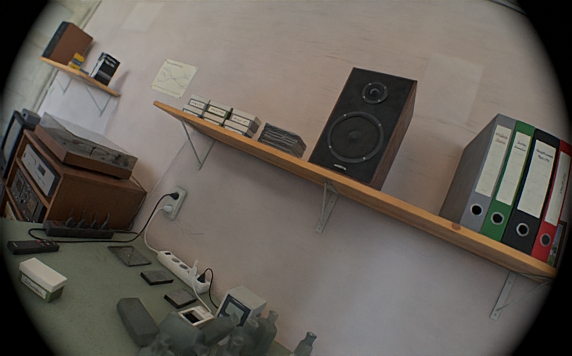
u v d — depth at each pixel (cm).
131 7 185.5
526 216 52.8
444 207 80.2
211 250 110.6
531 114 80.7
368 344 82.5
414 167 91.3
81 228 90.7
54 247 72.1
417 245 85.1
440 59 96.8
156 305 76.8
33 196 93.9
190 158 126.4
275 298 96.8
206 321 78.1
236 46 134.2
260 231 105.2
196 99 110.9
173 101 140.1
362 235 91.9
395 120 68.1
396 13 107.9
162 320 71.3
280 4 131.5
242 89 125.7
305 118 110.5
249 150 98.7
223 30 140.8
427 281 81.4
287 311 94.1
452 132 89.4
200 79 137.1
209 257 110.1
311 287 93.4
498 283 73.6
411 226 87.2
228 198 113.8
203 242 112.8
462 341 73.1
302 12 125.2
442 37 98.4
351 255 91.5
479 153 64.6
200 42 144.7
